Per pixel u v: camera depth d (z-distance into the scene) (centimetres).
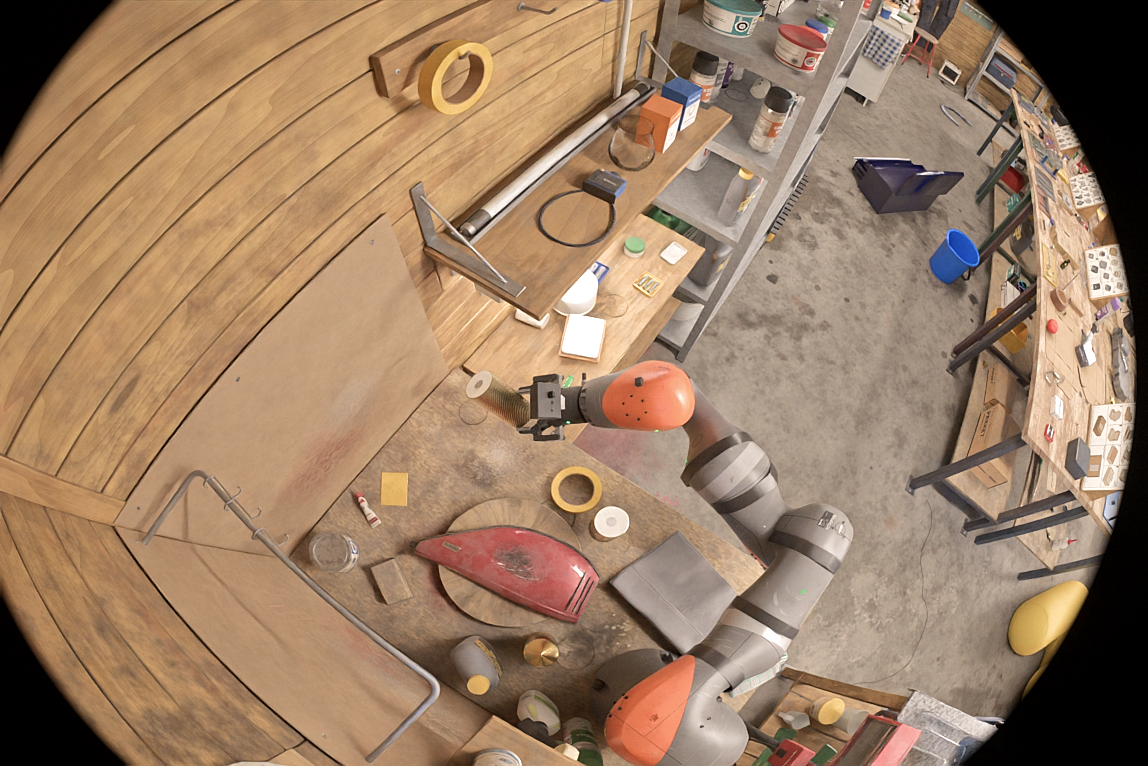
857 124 300.1
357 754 47.5
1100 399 122.4
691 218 149.0
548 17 69.1
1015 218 197.3
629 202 91.9
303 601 91.2
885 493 199.3
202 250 48.6
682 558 111.0
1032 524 145.5
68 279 33.7
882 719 71.4
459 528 112.2
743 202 136.9
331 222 64.9
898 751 61.7
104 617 34.9
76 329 37.4
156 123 33.2
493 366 135.7
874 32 243.2
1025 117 208.0
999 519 162.9
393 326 94.2
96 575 40.2
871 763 61.7
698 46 95.9
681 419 87.6
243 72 37.7
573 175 94.5
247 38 34.9
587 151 97.2
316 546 106.2
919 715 84.8
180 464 62.4
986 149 311.9
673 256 149.3
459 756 56.4
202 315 54.2
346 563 104.9
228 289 55.8
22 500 35.6
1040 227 158.2
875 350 227.1
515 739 57.8
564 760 56.4
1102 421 111.3
